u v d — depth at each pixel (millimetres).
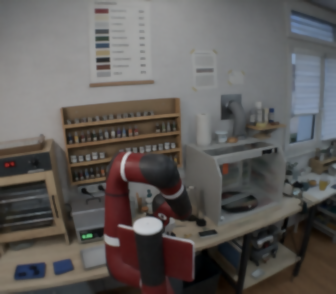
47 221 1360
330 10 2255
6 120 1357
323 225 2481
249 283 1710
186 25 1674
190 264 680
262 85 2067
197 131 1732
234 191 1997
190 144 1827
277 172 1745
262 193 1928
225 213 1670
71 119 1519
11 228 1265
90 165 1638
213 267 1817
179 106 1716
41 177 1201
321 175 2444
